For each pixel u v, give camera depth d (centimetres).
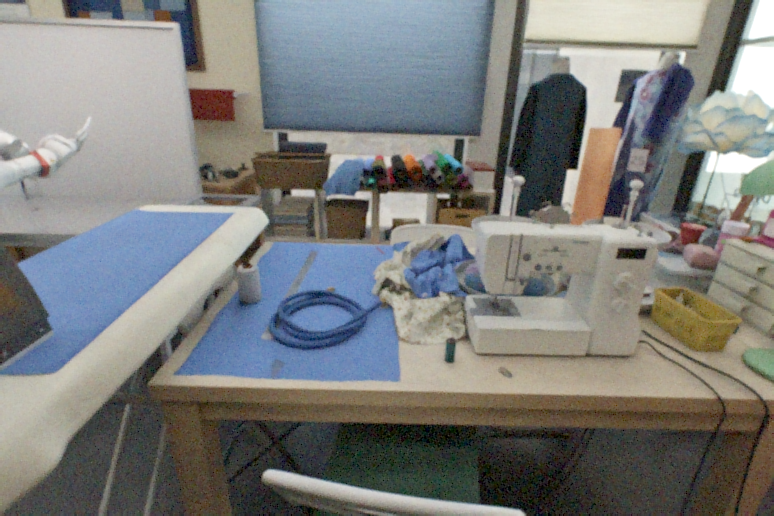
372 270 142.8
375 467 95.5
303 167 244.8
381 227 301.5
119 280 93.6
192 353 94.5
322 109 274.1
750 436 94.5
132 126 211.6
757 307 112.8
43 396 58.0
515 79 269.9
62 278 93.6
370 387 85.6
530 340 95.8
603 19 254.6
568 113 250.8
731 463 99.4
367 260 151.3
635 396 85.8
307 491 59.5
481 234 96.9
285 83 267.7
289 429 125.0
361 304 119.3
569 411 90.3
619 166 278.7
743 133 215.5
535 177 262.7
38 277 93.7
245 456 155.5
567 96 247.7
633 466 157.0
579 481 150.0
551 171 262.4
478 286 123.8
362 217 267.9
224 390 84.7
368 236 281.3
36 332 69.1
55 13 255.1
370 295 124.8
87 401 63.5
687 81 242.5
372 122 277.5
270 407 89.6
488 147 286.7
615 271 93.0
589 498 143.7
